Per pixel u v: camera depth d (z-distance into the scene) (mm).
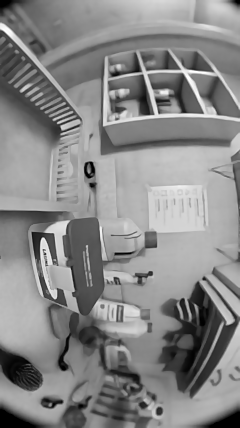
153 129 469
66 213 372
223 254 473
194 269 501
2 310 123
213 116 348
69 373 185
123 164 601
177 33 283
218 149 500
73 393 135
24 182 220
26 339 138
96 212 600
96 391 233
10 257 174
